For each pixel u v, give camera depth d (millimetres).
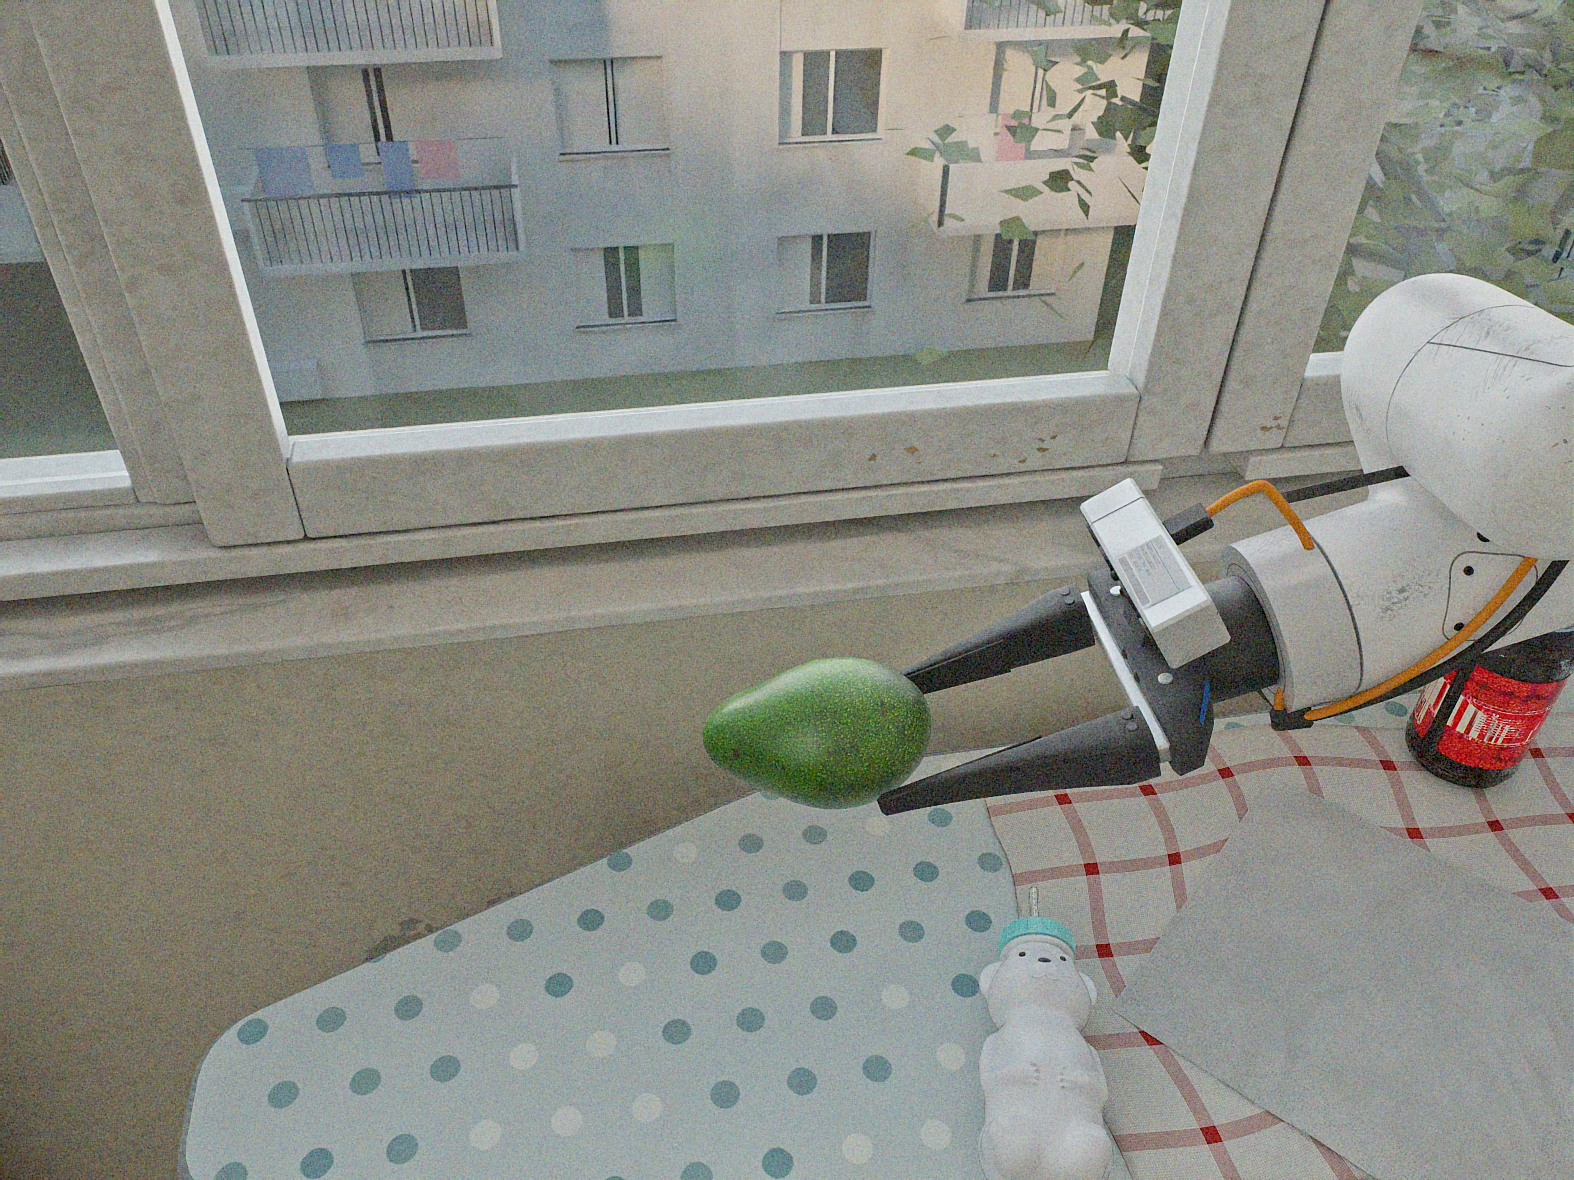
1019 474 786
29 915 866
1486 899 745
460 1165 611
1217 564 869
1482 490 426
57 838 826
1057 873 754
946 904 737
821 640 843
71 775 794
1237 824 788
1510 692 755
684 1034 668
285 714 796
